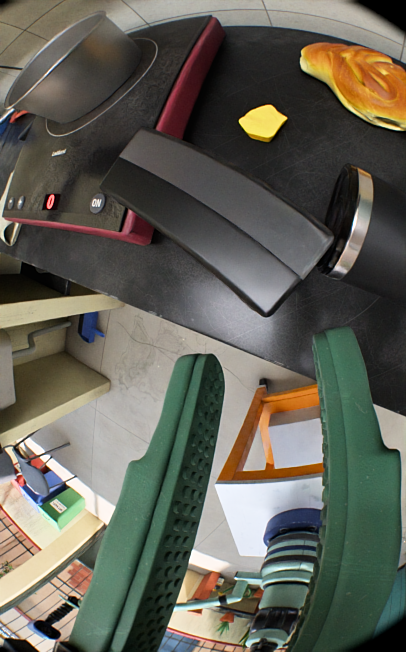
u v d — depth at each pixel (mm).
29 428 929
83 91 146
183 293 242
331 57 80
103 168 187
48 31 108
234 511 458
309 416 724
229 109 182
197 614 994
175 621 913
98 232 210
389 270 102
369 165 138
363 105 100
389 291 114
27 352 1041
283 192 183
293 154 169
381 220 90
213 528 1374
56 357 1526
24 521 1614
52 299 866
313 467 401
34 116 325
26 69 125
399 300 116
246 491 435
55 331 1514
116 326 1393
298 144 164
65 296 936
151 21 133
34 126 234
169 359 1273
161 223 85
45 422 1027
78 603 223
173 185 80
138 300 266
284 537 331
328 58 83
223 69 166
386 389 166
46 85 115
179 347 1237
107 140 181
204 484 52
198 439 53
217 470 1265
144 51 141
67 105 159
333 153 151
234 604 1160
